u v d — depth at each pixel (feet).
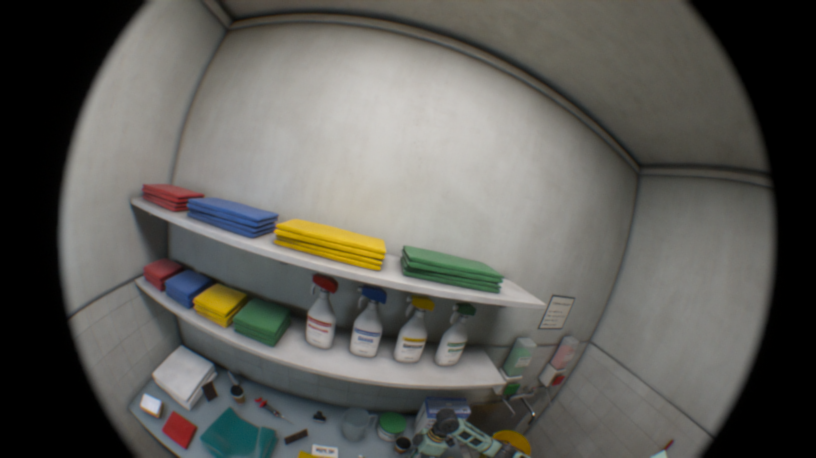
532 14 1.263
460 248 2.612
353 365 1.937
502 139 2.457
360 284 2.494
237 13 1.252
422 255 1.978
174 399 1.103
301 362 1.710
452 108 2.298
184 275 1.703
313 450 1.763
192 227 1.284
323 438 2.046
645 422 1.295
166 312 1.797
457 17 1.689
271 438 1.588
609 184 2.897
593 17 0.870
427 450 1.550
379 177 2.319
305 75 1.939
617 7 0.548
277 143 2.049
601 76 1.626
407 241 2.493
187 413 1.095
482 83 2.287
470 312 2.282
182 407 1.109
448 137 2.355
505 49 2.023
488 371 2.317
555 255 2.891
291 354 1.755
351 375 1.788
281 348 1.772
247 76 1.766
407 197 2.406
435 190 2.442
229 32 1.454
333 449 1.905
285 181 2.148
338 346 2.157
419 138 2.309
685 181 1.832
